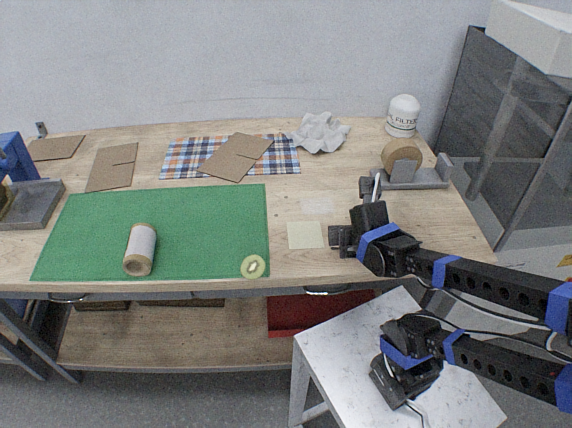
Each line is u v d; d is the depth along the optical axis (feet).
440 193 3.385
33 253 2.722
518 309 1.078
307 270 2.692
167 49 3.664
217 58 3.806
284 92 4.179
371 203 2.051
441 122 4.622
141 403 4.512
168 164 3.646
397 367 1.886
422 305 3.678
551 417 4.225
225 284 2.640
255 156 3.740
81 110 4.039
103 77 3.786
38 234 2.885
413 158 3.209
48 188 3.209
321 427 4.383
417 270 1.663
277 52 3.821
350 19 3.601
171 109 4.194
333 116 4.463
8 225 2.858
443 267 1.451
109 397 4.525
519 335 5.296
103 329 4.490
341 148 3.910
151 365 4.171
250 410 4.542
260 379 4.878
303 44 3.776
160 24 3.456
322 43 3.782
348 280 2.733
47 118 4.038
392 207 3.222
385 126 4.302
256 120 4.335
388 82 4.170
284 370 4.987
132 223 3.010
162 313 4.732
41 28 3.242
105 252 2.761
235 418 4.451
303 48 3.810
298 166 3.641
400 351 1.817
